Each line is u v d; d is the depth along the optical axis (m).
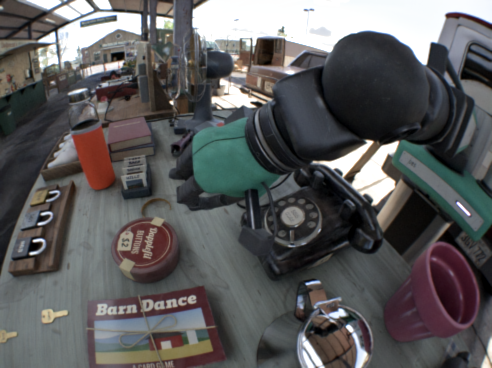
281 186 0.461
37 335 0.152
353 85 0.079
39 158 1.964
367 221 0.235
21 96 3.495
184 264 0.291
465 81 0.399
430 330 0.102
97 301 0.198
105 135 0.664
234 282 0.271
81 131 0.319
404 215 0.566
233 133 0.153
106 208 0.373
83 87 6.666
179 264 0.291
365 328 0.132
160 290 0.253
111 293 0.238
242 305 0.243
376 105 0.075
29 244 0.248
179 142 0.537
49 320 0.177
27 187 1.497
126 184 0.387
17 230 0.289
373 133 0.089
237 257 0.307
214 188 0.168
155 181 0.454
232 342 0.201
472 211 0.202
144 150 0.532
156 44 0.935
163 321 0.193
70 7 6.650
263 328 0.216
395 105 0.068
